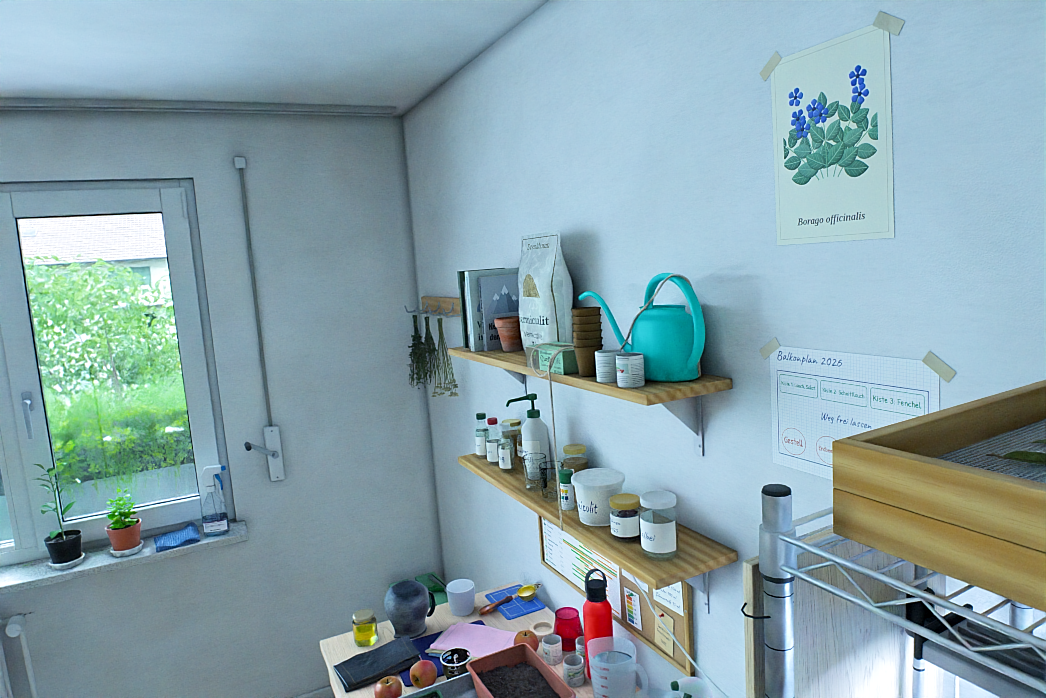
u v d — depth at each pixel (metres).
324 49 1.874
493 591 2.140
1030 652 0.596
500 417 2.220
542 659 1.593
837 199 0.986
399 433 2.874
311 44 1.824
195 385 2.512
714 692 1.379
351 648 1.863
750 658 0.599
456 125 2.265
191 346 2.497
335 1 1.547
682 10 1.230
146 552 2.340
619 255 1.505
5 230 2.205
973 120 0.800
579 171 1.612
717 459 1.292
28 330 2.256
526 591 2.085
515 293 1.899
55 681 2.342
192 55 1.826
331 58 1.958
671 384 1.215
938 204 0.852
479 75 2.055
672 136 1.298
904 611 0.697
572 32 1.567
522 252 1.763
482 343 1.889
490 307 1.867
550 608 2.048
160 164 2.390
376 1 1.568
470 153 2.187
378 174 2.755
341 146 2.678
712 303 1.254
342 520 2.787
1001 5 0.754
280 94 2.296
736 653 1.304
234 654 2.623
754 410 1.190
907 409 0.924
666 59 1.286
